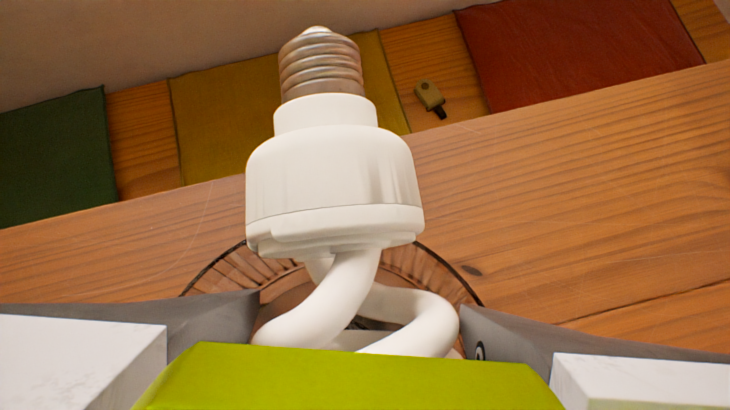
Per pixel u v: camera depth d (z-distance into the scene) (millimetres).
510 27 756
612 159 378
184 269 359
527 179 375
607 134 387
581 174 375
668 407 57
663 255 349
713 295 337
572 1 775
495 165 380
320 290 113
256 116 711
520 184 374
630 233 356
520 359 80
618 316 334
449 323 119
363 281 116
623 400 56
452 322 120
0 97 757
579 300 339
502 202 369
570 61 726
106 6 648
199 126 714
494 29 758
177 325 73
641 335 329
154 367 64
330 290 112
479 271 350
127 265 362
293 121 129
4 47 670
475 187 374
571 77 715
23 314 73
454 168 381
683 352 76
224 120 711
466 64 776
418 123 739
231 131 704
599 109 395
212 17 711
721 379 63
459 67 774
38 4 621
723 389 60
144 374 61
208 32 736
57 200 676
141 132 753
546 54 732
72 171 692
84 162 700
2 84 733
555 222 361
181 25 710
